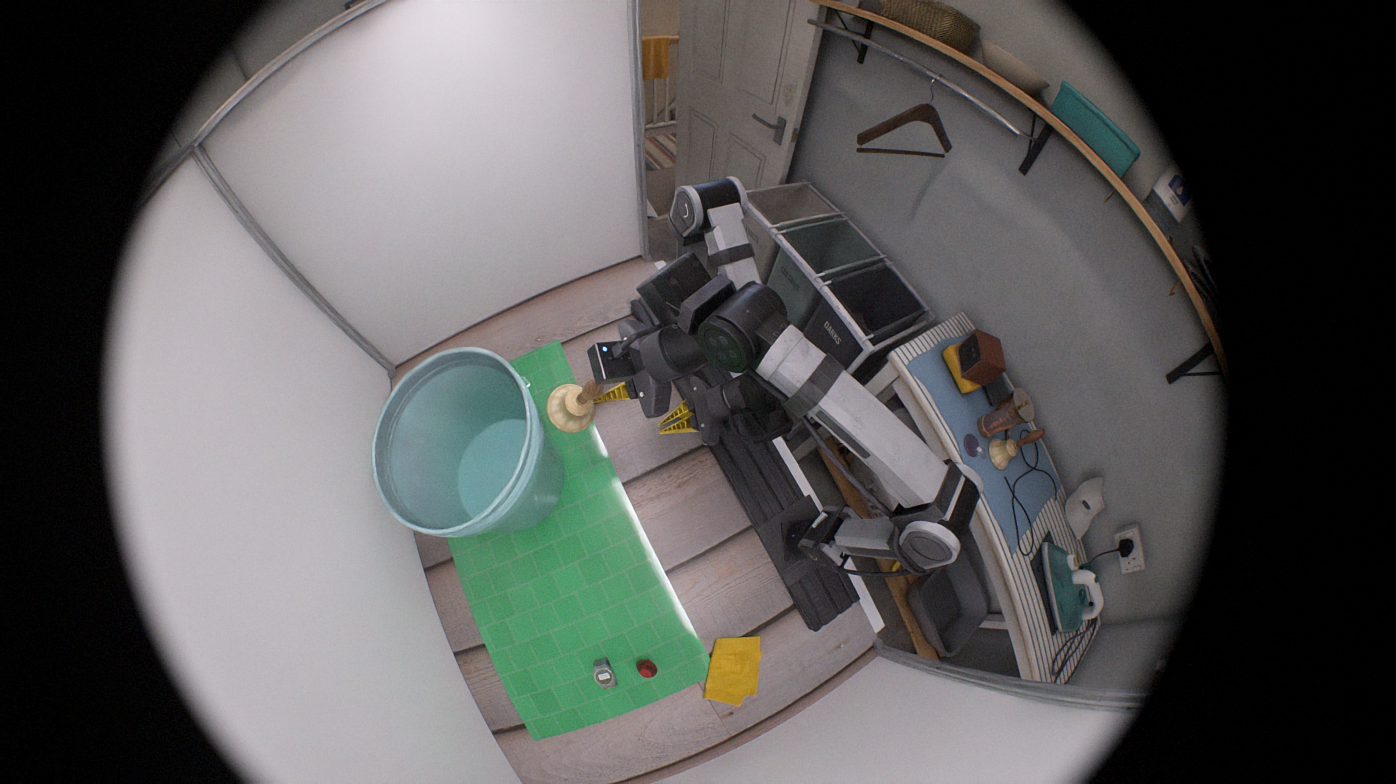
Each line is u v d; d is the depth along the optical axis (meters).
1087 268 0.393
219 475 0.208
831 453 0.309
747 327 0.290
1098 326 0.410
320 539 0.377
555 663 0.576
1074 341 0.495
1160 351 0.237
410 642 0.465
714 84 1.156
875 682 0.480
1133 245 0.241
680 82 1.337
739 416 0.671
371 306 0.663
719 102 1.206
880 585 1.292
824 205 1.151
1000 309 0.706
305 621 0.265
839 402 0.277
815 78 0.880
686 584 0.652
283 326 0.416
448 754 0.348
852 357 0.998
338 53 0.208
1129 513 0.354
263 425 0.324
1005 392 0.687
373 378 0.742
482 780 0.362
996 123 0.444
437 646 0.533
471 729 0.450
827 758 0.346
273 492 0.308
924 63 0.510
